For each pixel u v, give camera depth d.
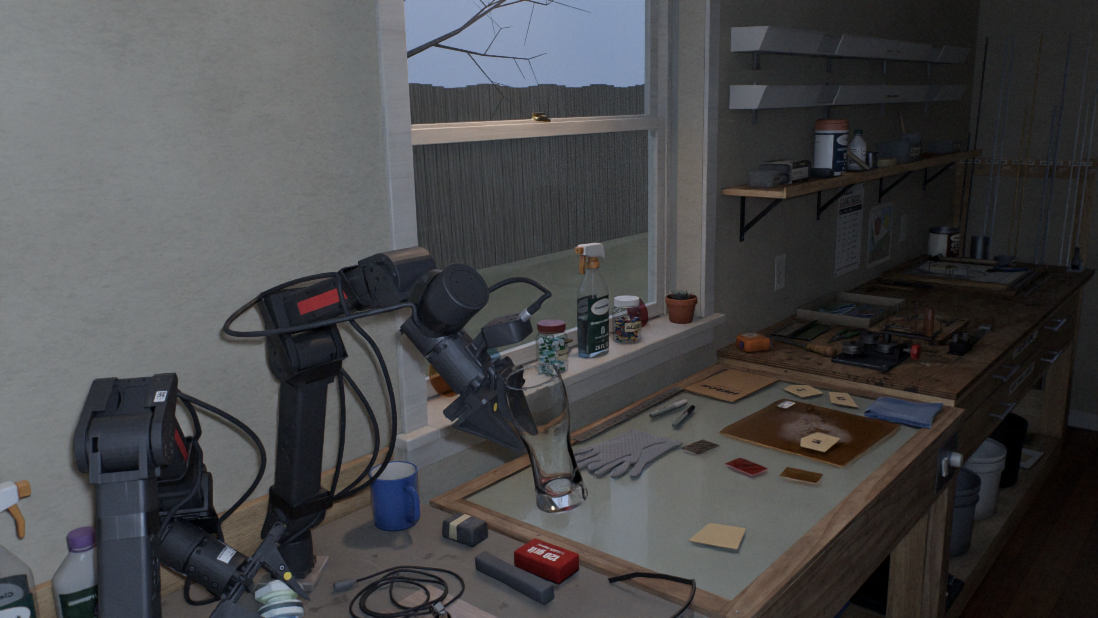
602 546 1.528
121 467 0.919
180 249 1.291
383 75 1.519
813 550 1.484
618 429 2.071
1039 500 3.533
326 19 1.432
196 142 1.288
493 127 1.914
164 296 1.281
